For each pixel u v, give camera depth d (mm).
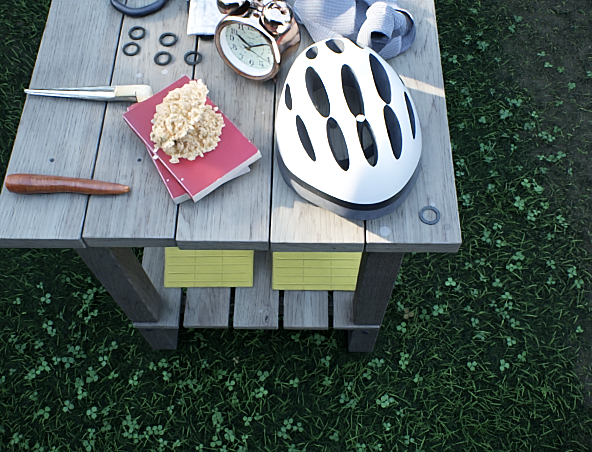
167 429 1468
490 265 1630
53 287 1642
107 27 1011
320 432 1454
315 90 910
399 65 955
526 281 1607
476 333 1549
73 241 844
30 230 845
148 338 1472
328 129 775
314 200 816
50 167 891
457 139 1812
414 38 951
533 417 1440
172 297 1388
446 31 2002
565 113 1824
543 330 1547
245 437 1434
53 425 1481
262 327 1355
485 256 1642
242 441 1450
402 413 1447
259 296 1383
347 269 1386
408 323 1566
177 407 1490
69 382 1496
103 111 934
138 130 874
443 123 903
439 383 1496
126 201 861
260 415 1476
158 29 1004
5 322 1602
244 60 929
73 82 961
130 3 1033
